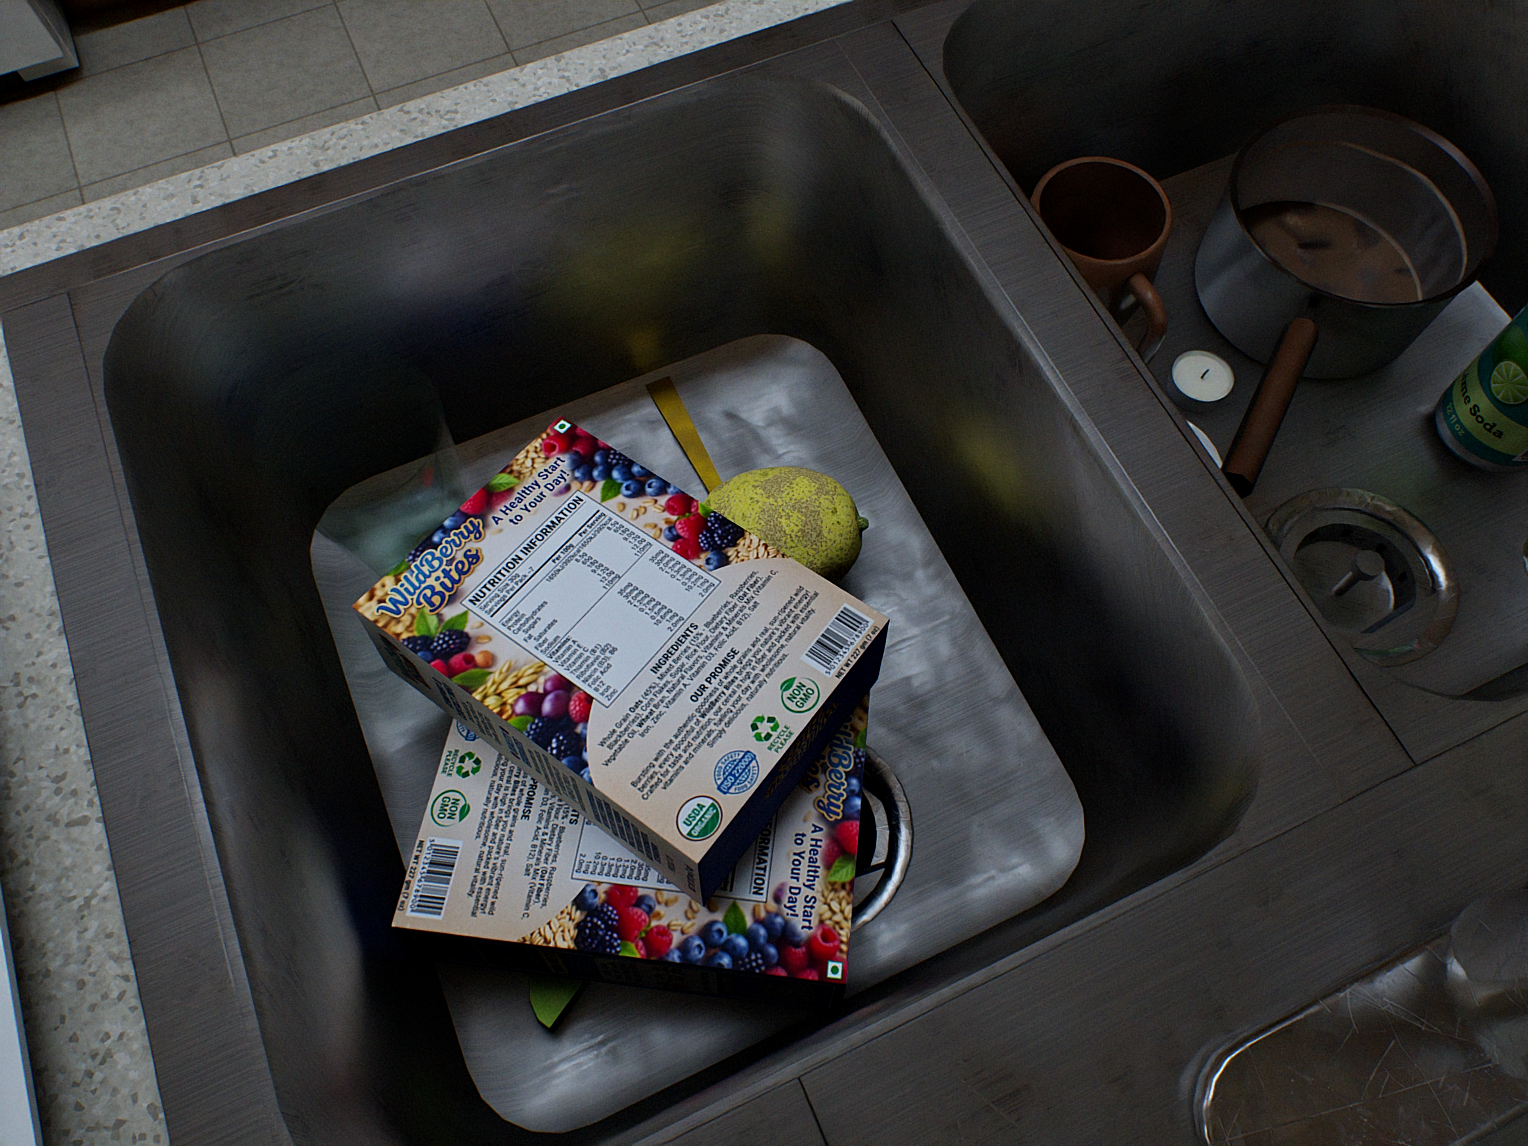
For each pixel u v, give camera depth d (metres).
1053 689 0.582
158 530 0.461
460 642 0.500
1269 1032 0.359
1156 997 0.375
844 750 0.539
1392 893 0.388
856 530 0.590
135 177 1.721
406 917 0.493
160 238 0.508
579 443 0.562
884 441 0.673
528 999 0.552
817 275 0.659
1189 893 0.388
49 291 0.496
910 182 0.526
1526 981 0.337
